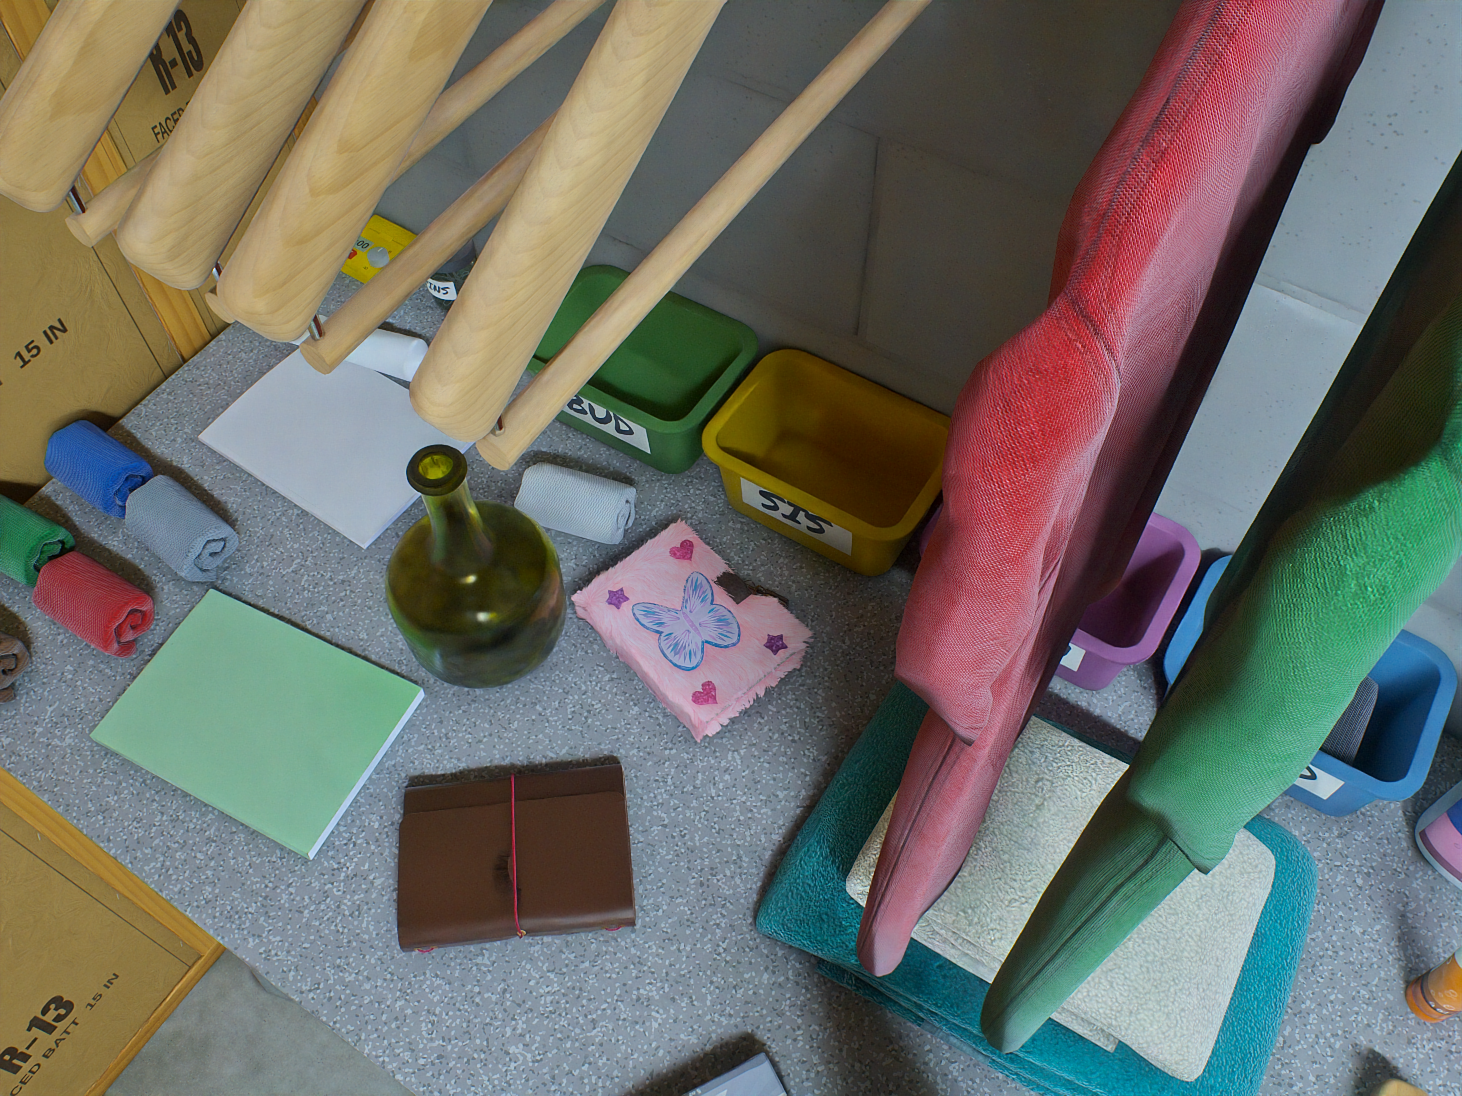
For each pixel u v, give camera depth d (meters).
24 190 0.335
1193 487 0.883
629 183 0.990
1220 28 0.230
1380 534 0.217
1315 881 0.802
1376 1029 0.784
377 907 0.841
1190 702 0.283
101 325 1.065
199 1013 1.665
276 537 1.020
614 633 0.928
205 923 0.835
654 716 0.922
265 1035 1.648
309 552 1.011
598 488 0.976
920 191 0.826
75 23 0.327
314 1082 1.613
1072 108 0.713
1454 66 0.574
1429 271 0.283
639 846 0.865
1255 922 0.738
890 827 0.500
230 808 0.873
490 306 0.274
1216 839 0.301
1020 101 0.729
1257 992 0.753
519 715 0.924
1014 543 0.265
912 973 0.753
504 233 0.275
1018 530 0.261
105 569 0.950
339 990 0.809
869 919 0.570
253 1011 1.667
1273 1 0.235
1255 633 0.248
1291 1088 0.765
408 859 0.835
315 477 1.046
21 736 0.918
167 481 0.992
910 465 1.019
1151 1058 0.705
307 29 0.318
